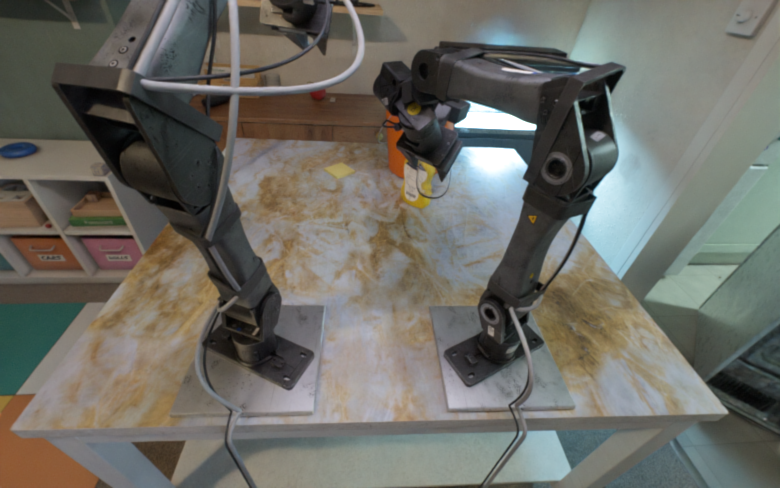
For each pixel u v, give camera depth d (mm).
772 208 1831
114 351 597
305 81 1783
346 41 1682
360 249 854
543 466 989
